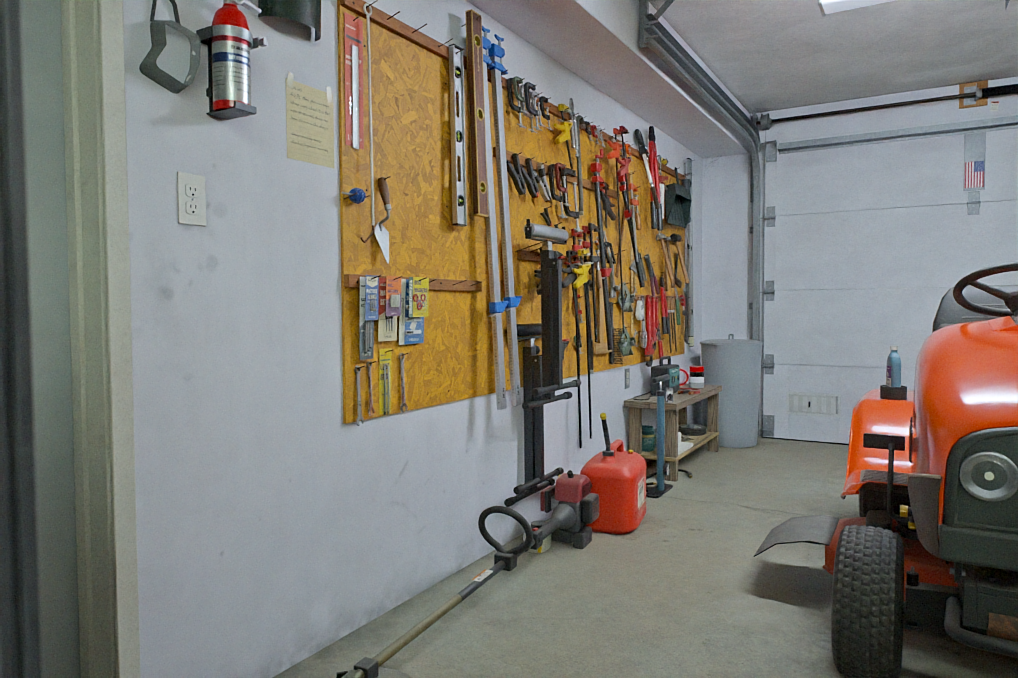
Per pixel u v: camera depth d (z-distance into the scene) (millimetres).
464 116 2418
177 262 1555
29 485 352
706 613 2162
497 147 2598
